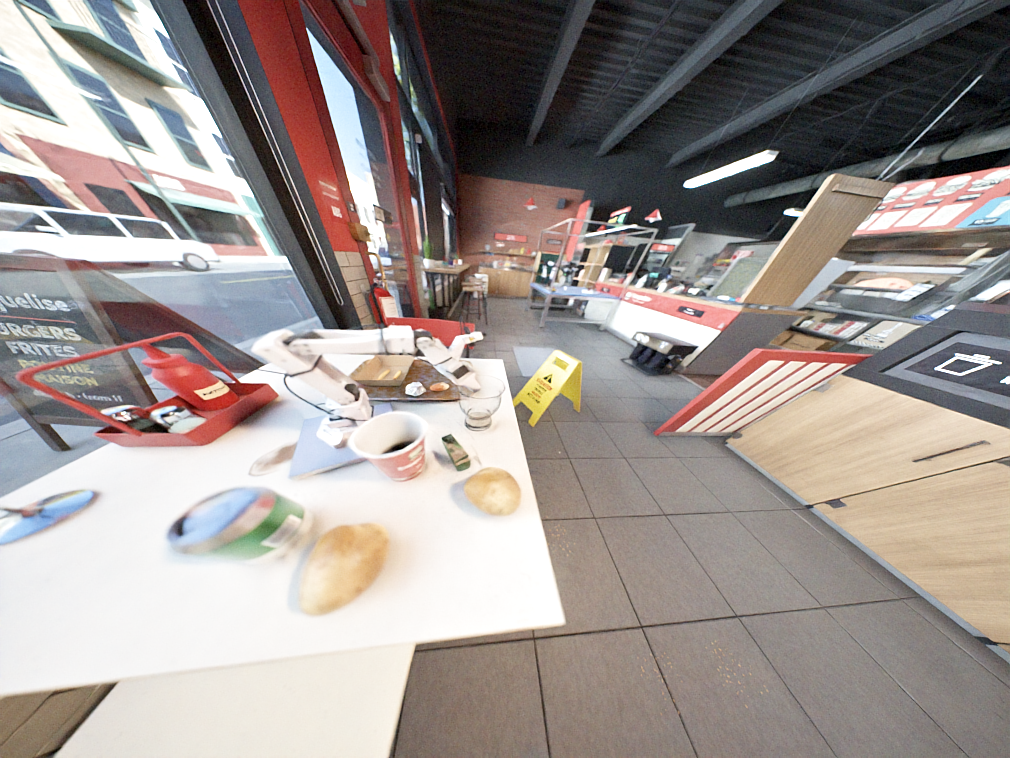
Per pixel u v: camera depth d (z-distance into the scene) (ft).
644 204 16.294
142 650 0.593
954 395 2.312
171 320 2.987
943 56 7.321
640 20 7.040
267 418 1.396
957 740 1.664
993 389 2.167
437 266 8.708
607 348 9.324
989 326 2.172
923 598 2.438
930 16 6.148
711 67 8.496
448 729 1.535
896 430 2.618
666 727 1.611
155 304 2.692
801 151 12.993
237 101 1.978
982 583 2.138
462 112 12.339
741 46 7.532
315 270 3.020
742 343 6.672
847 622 2.208
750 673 1.867
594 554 2.551
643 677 1.802
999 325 2.131
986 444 2.134
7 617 0.623
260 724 0.893
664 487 3.437
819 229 4.796
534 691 1.700
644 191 15.743
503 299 18.761
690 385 6.785
